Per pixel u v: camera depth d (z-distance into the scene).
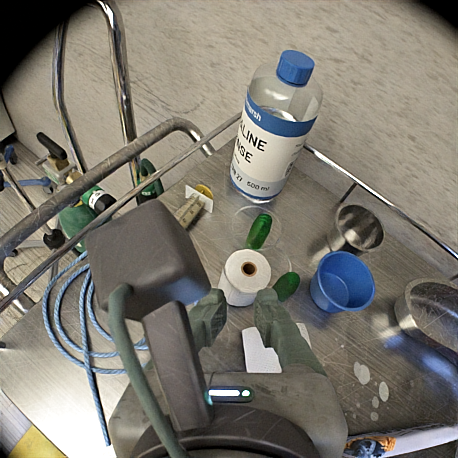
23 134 1.171
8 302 0.199
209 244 0.318
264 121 0.259
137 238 0.065
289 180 0.393
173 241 0.064
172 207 0.327
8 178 0.685
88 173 0.287
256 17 0.319
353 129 0.364
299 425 0.089
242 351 0.275
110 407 0.227
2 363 0.216
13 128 1.169
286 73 0.233
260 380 0.109
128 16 0.410
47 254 1.088
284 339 0.163
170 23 0.386
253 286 0.253
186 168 0.646
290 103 0.238
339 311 0.303
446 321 0.353
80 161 0.561
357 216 0.360
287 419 0.085
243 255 0.265
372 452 0.211
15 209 1.130
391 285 0.356
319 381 0.109
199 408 0.074
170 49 0.424
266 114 0.252
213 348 0.270
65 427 0.210
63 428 0.210
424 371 0.314
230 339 0.278
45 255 1.084
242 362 0.271
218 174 0.366
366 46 0.281
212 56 0.396
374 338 0.317
